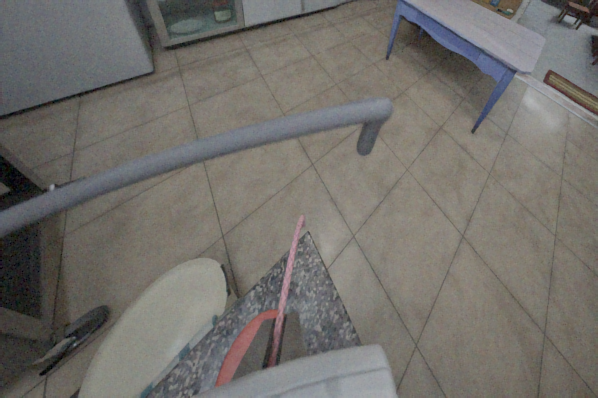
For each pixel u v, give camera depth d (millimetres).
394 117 1567
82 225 845
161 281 584
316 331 343
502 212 1211
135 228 869
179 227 897
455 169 1353
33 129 1056
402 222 1075
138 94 1302
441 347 796
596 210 1336
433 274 948
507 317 892
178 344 511
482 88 2047
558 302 962
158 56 1552
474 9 1836
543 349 845
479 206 1210
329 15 2515
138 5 1594
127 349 493
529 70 1218
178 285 580
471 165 1397
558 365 821
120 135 1113
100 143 1068
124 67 1290
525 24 3653
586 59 3061
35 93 1086
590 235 1213
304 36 2099
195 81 1455
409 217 1098
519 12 2172
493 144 1564
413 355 769
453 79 2062
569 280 1033
